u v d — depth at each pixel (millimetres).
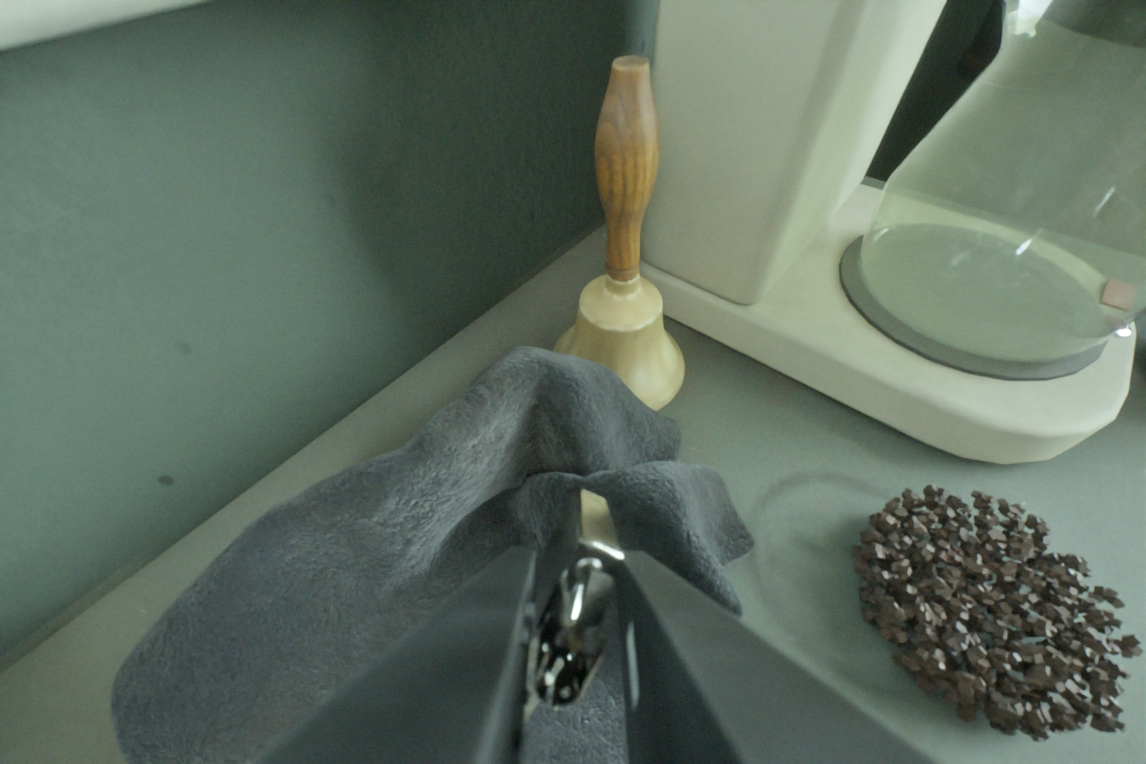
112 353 176
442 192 254
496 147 267
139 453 201
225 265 190
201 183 171
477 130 252
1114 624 172
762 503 229
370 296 251
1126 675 164
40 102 134
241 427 231
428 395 278
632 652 88
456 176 256
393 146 220
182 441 212
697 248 254
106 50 138
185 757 150
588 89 301
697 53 193
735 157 210
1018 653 168
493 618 65
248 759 153
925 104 1159
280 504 177
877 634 193
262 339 217
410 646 55
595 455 195
